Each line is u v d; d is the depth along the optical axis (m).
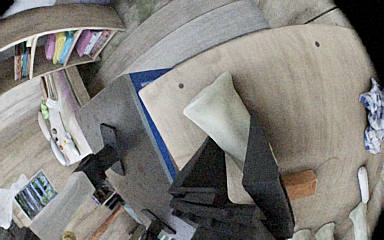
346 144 0.069
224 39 0.651
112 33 0.817
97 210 2.641
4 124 0.835
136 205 0.598
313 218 0.142
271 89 0.107
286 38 0.067
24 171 1.463
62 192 0.232
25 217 1.223
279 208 0.062
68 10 0.377
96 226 2.498
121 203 3.253
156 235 0.532
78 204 0.240
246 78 0.114
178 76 0.147
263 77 0.105
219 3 0.492
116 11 0.748
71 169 2.370
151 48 0.891
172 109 0.176
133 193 0.531
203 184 0.123
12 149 1.268
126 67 1.083
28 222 1.243
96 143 0.458
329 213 0.115
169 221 0.532
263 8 0.338
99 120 0.372
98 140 0.438
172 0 0.583
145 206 0.552
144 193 0.481
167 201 0.437
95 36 0.739
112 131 0.351
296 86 0.089
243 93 0.125
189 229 0.497
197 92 0.148
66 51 0.663
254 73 0.107
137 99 0.281
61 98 0.936
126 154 0.395
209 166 0.131
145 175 0.408
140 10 0.700
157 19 0.720
